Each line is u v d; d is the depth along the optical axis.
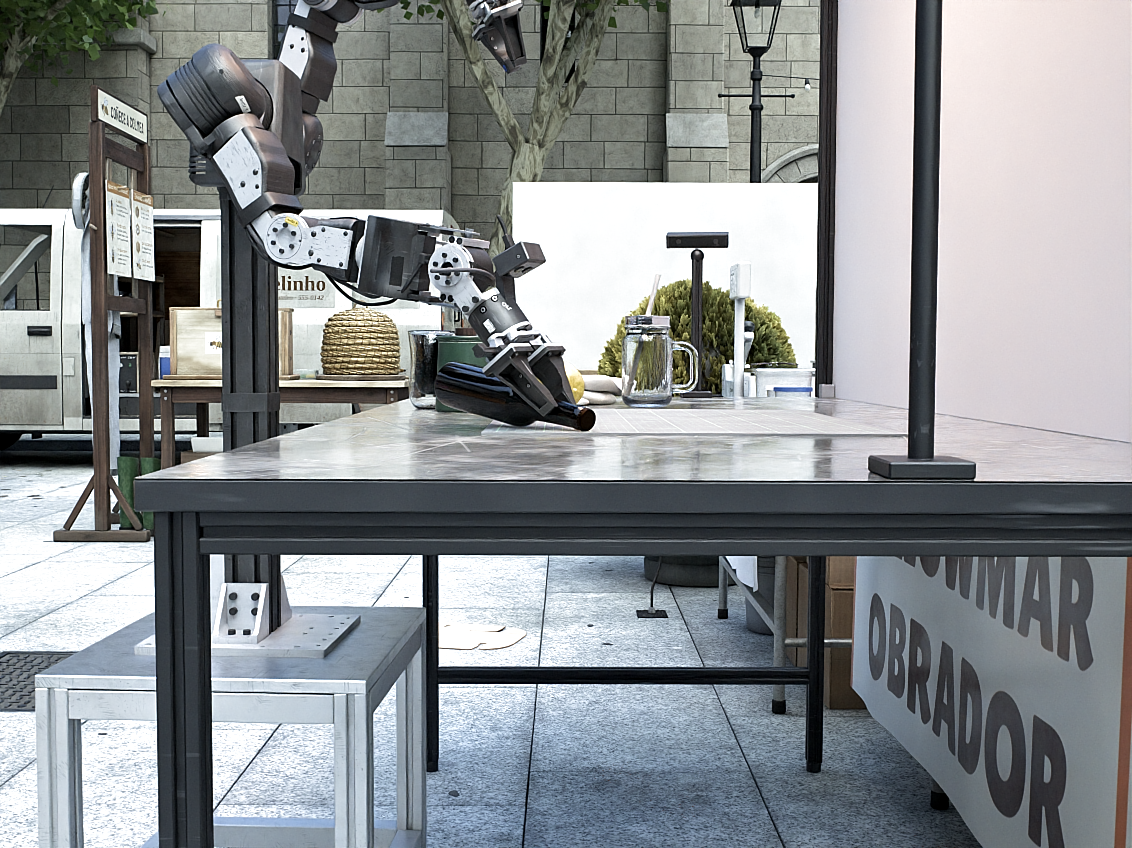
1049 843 1.662
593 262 6.720
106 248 5.778
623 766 2.671
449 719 3.009
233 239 1.692
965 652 2.021
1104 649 1.520
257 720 1.521
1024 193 1.531
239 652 1.632
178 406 9.514
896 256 2.111
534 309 6.736
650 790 2.522
